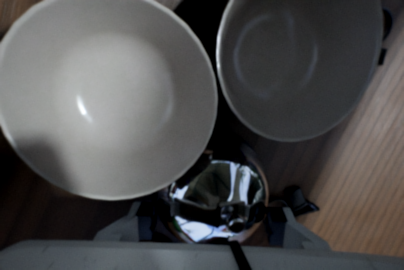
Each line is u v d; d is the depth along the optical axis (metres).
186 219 0.166
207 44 0.186
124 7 0.130
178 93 0.171
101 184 0.147
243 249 0.132
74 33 0.141
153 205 0.178
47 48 0.135
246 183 0.168
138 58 0.167
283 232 0.169
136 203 0.180
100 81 0.166
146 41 0.158
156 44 0.156
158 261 0.124
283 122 0.177
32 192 0.181
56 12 0.121
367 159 0.248
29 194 0.181
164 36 0.146
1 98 0.120
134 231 0.168
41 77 0.141
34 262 0.124
